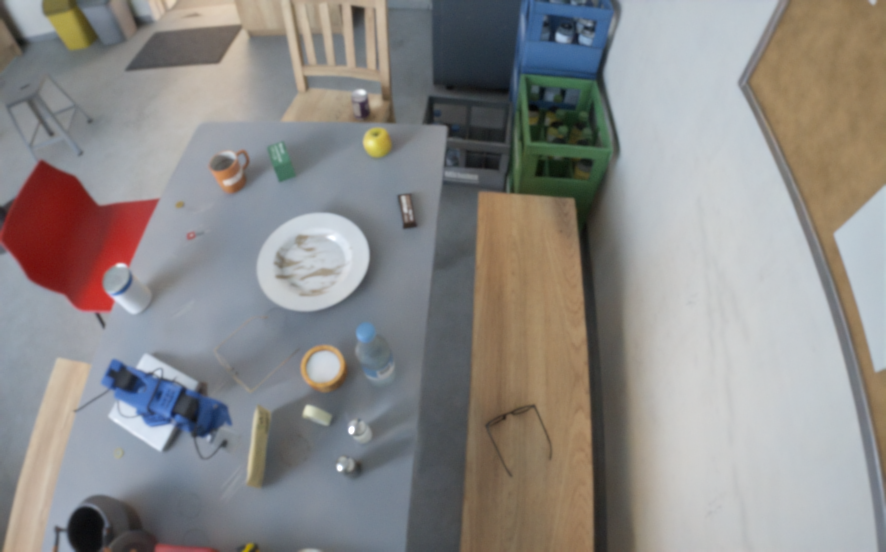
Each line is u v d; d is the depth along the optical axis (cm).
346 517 81.5
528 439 117.3
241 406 92.2
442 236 204.8
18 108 265.0
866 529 41.5
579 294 139.7
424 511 146.8
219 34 294.2
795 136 63.1
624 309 146.6
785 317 66.5
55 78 281.1
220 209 119.3
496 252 147.3
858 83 48.1
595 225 187.2
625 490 127.2
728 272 85.8
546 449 115.9
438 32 221.9
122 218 152.6
